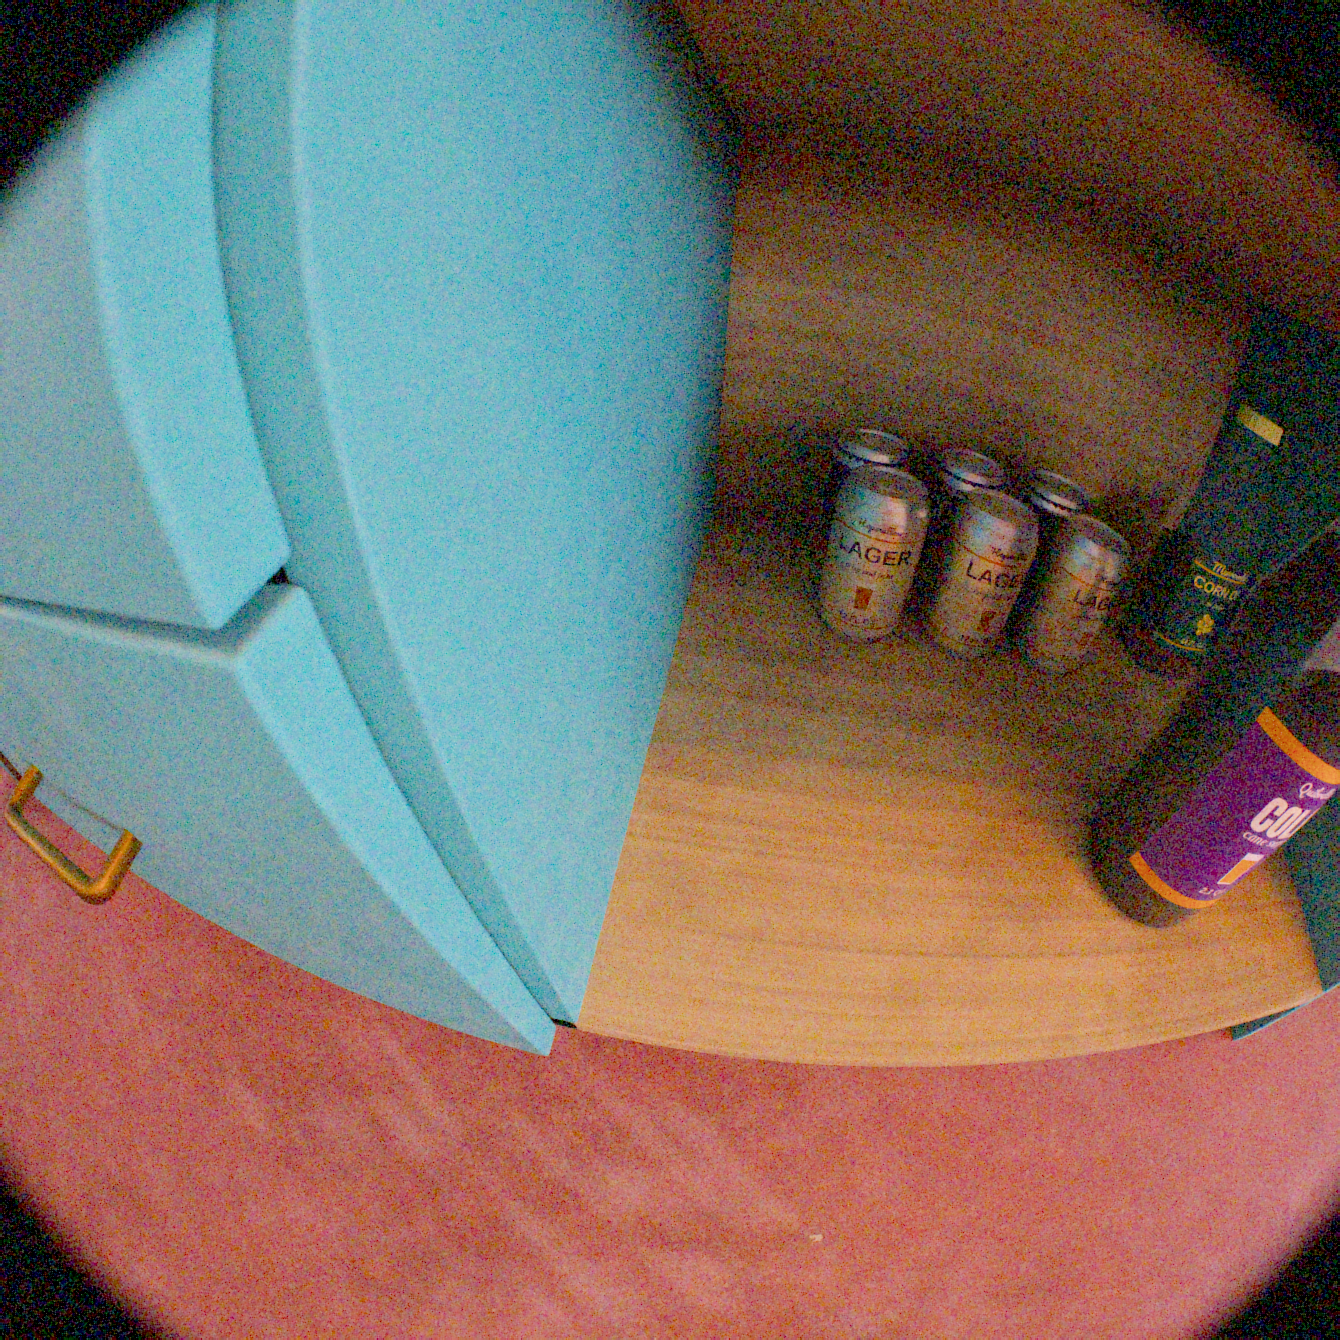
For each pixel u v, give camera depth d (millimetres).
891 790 329
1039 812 317
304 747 69
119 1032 238
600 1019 232
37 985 229
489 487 92
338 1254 179
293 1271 158
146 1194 153
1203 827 200
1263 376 290
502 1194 234
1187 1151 206
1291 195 64
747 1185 248
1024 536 335
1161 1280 131
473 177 57
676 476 299
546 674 140
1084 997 228
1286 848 272
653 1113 281
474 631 97
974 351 413
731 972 251
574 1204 235
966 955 253
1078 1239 184
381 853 91
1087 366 388
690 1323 179
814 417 492
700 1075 300
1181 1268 131
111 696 70
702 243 251
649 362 191
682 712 369
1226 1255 118
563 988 197
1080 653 384
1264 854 180
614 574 196
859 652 418
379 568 66
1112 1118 246
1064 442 447
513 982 171
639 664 274
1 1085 139
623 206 121
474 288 69
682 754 345
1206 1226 149
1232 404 346
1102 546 334
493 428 89
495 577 102
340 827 79
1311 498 259
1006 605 373
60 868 131
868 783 333
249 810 85
